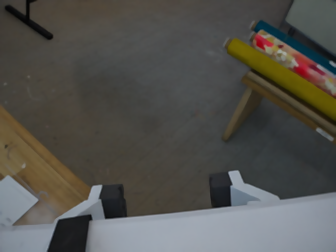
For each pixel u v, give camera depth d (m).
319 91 1.679
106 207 0.173
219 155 2.022
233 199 0.170
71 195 0.645
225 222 0.127
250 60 1.767
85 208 0.163
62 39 2.377
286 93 1.756
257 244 0.114
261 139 2.173
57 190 0.645
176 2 2.997
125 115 2.063
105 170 1.802
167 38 2.627
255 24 1.980
